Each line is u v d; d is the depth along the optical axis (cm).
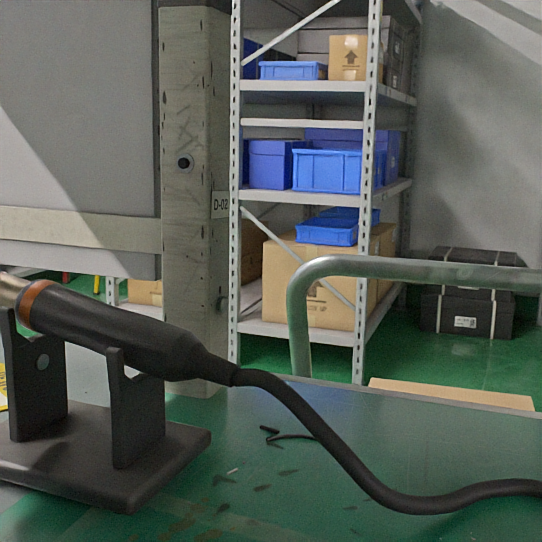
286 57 313.4
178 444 36.8
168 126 44.0
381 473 37.3
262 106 364.9
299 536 31.3
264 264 255.0
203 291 45.3
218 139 44.8
